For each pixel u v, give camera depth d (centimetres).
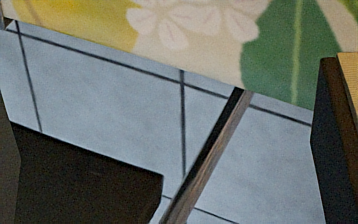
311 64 32.0
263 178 159.6
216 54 34.7
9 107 192.6
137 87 160.3
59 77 172.3
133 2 35.2
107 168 68.4
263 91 34.8
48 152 70.8
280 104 141.2
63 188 68.2
